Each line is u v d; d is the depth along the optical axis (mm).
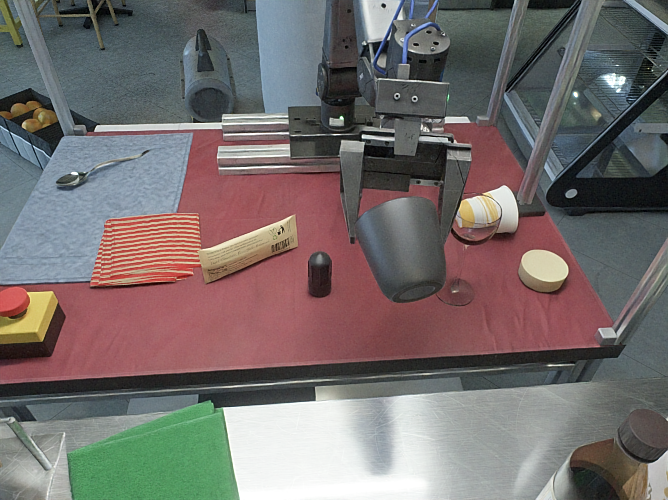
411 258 477
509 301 769
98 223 867
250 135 1061
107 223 848
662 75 1896
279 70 2220
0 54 3399
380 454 583
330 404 626
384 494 551
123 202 908
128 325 720
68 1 4136
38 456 535
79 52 3451
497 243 861
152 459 551
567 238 2220
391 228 487
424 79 565
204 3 4179
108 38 3629
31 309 667
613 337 704
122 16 3933
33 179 2429
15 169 2482
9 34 3637
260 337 711
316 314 743
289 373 691
